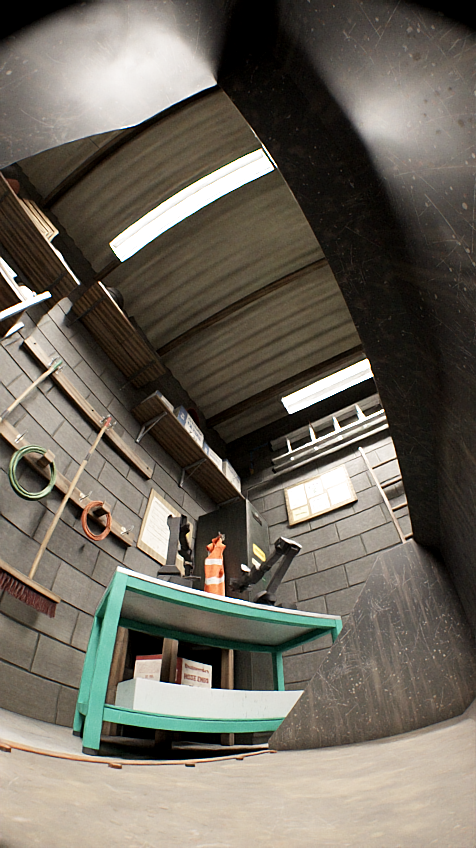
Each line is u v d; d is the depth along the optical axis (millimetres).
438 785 102
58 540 1320
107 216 2268
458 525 502
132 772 229
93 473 1759
